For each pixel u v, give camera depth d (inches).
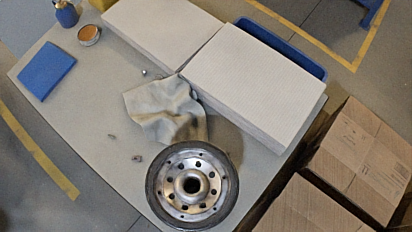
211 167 24.36
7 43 53.02
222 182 23.87
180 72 32.17
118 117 34.08
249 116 30.29
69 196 64.92
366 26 79.29
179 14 36.43
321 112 64.94
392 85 73.22
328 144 47.31
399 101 71.48
